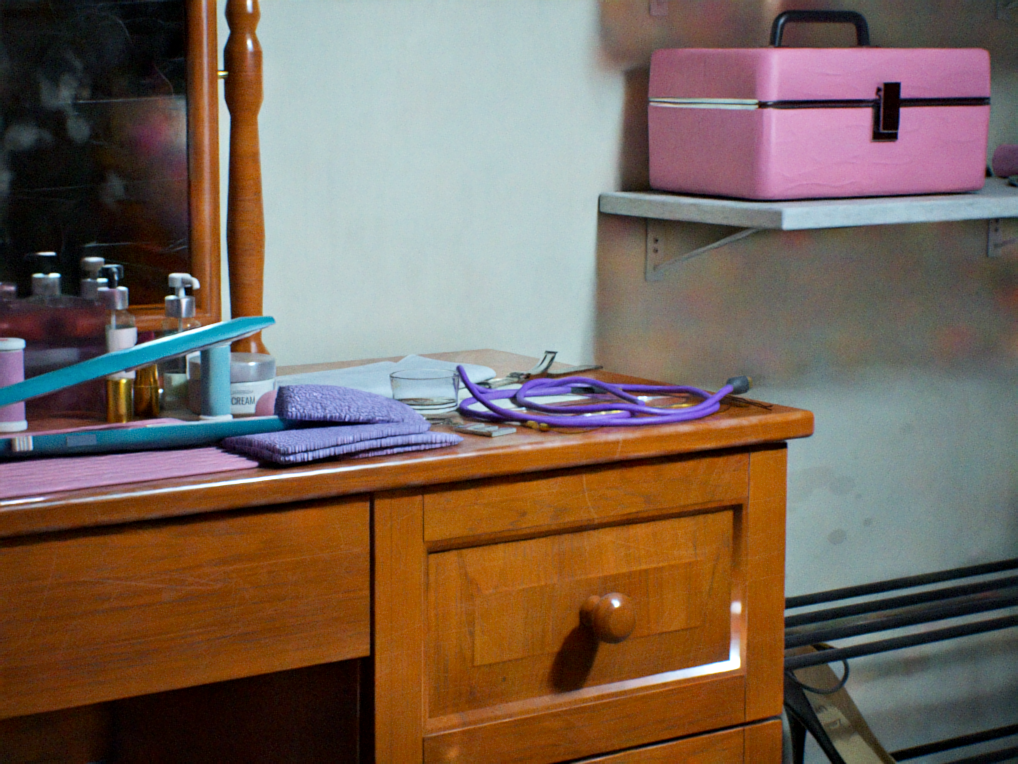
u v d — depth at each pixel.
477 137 2.121
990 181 2.398
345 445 1.535
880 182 2.113
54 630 1.431
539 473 1.633
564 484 1.647
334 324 2.057
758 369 2.352
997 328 2.546
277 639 1.524
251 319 1.583
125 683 1.464
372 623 1.569
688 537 1.726
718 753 1.762
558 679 1.672
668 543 1.715
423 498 1.579
